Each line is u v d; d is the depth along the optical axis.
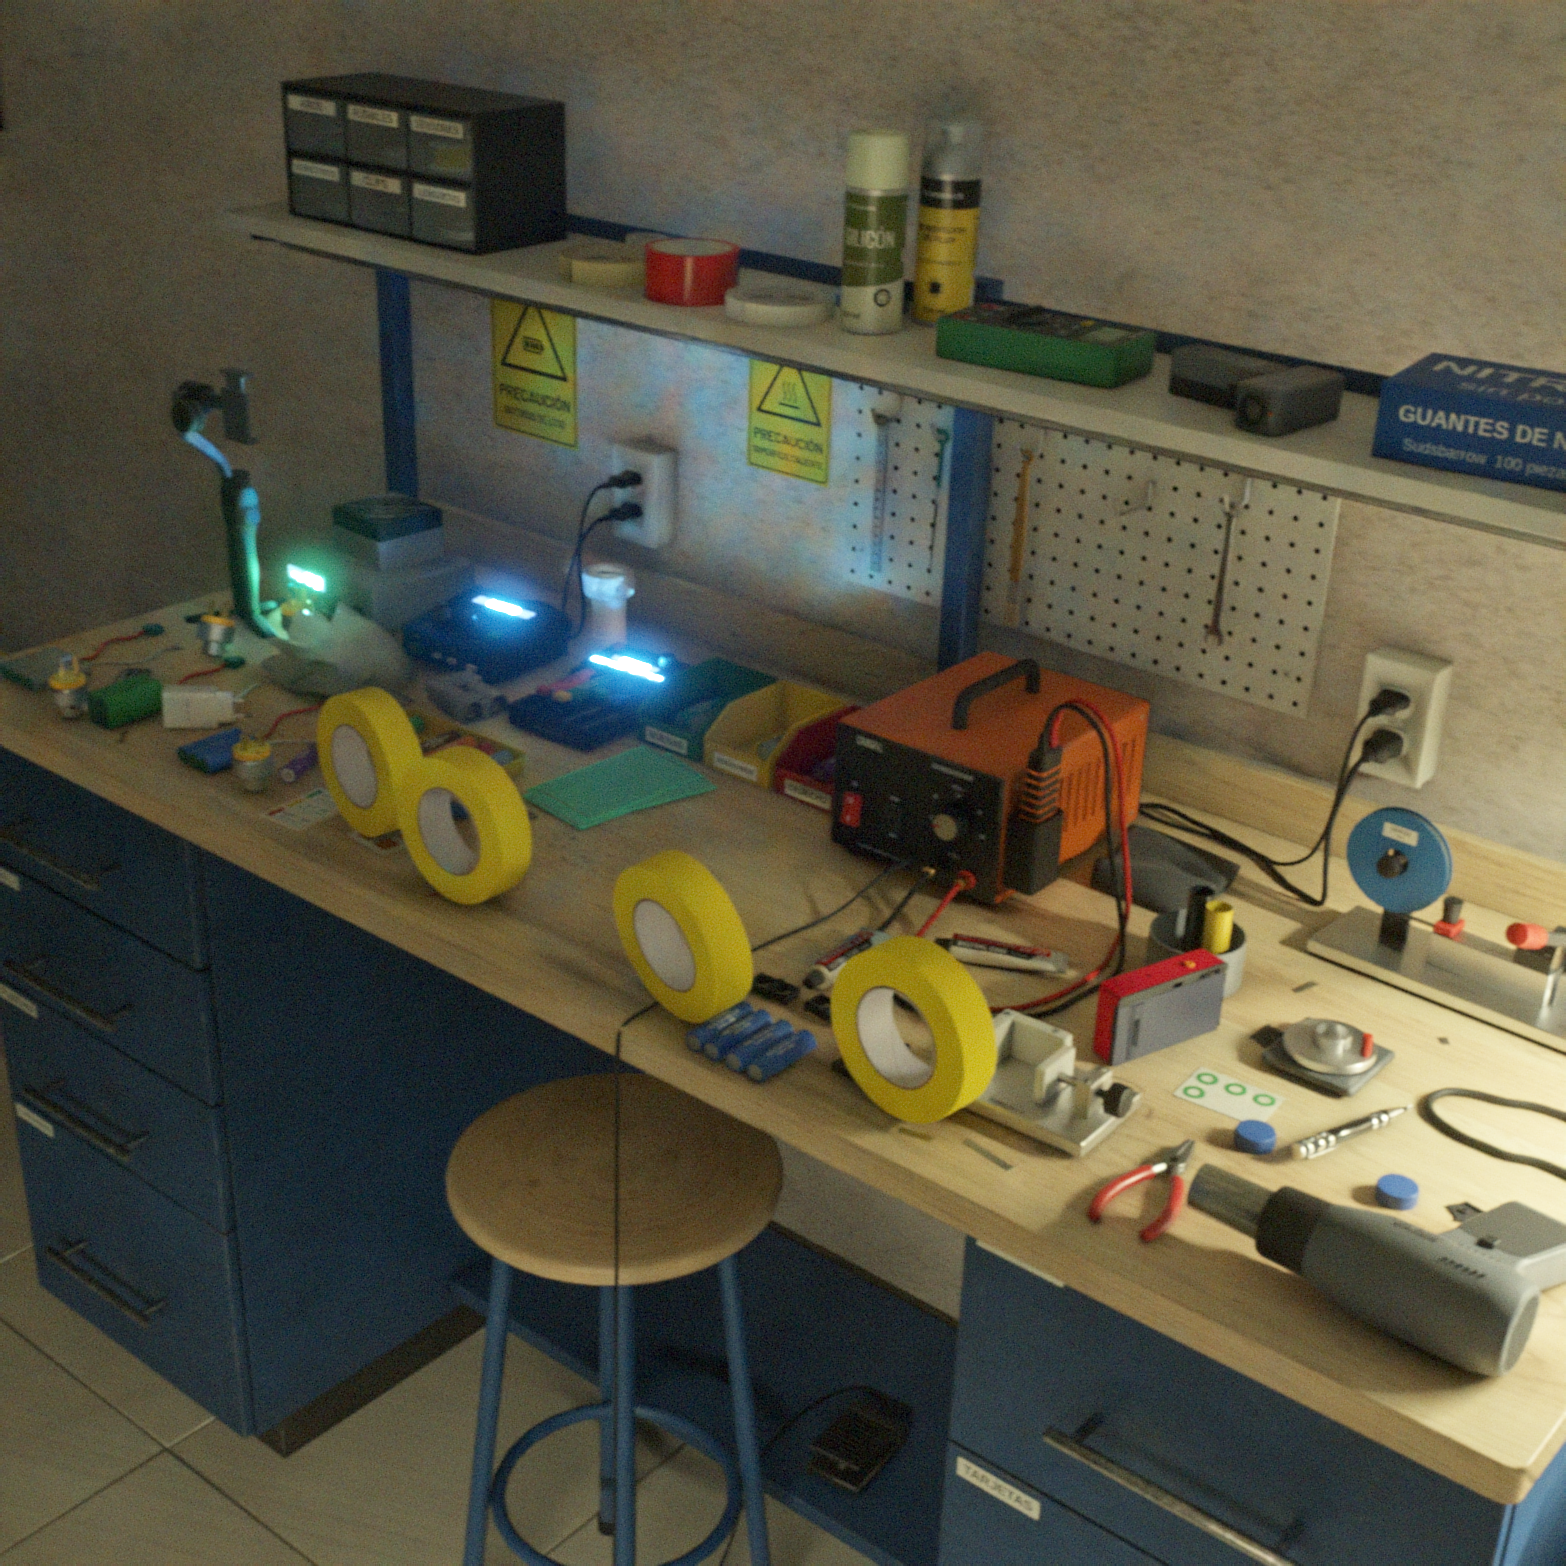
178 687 2.209
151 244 3.003
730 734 2.187
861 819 1.966
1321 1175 1.558
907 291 2.096
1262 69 1.869
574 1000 1.749
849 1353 2.536
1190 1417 1.483
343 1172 2.430
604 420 2.531
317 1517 2.435
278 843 1.987
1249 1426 1.451
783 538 2.406
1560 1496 1.452
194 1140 2.292
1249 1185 1.453
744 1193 1.984
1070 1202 1.519
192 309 2.988
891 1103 1.606
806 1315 2.597
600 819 2.046
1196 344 1.809
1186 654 2.083
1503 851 1.914
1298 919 1.912
